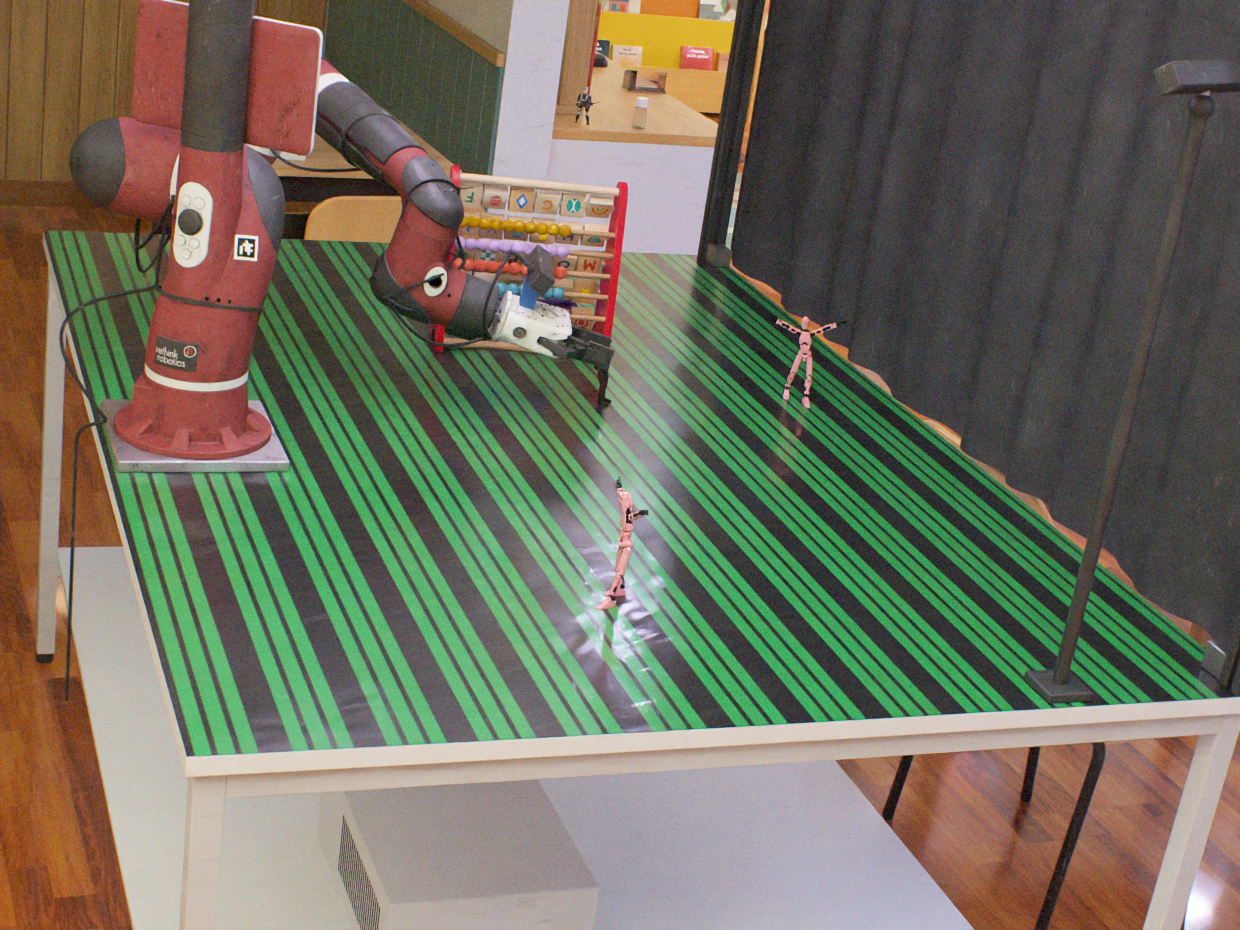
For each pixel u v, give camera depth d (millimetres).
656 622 2325
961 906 3385
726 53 9450
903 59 3239
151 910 2671
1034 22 2886
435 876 2578
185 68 2440
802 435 3000
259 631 2162
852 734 2175
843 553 2598
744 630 2339
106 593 3518
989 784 3798
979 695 2267
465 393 2961
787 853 3039
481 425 2846
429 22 5508
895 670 2296
